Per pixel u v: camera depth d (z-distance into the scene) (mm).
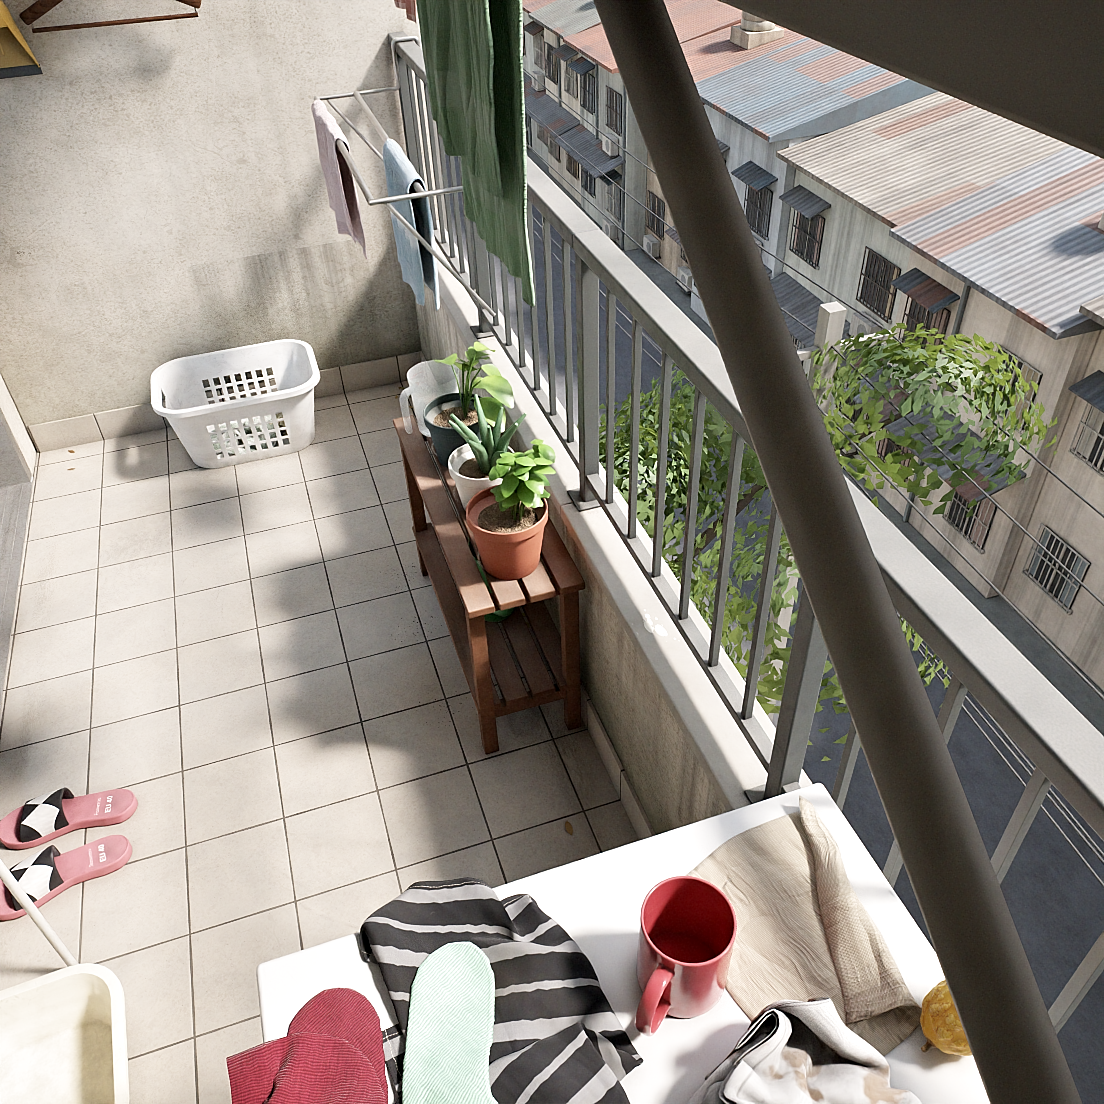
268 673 2315
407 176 2074
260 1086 793
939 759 228
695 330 1274
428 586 2535
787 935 887
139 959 1774
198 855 1938
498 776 2060
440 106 1198
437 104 1271
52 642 2423
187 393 3070
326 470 2962
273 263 2973
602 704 1991
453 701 2227
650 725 1685
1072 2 121
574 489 1919
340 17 2622
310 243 2972
